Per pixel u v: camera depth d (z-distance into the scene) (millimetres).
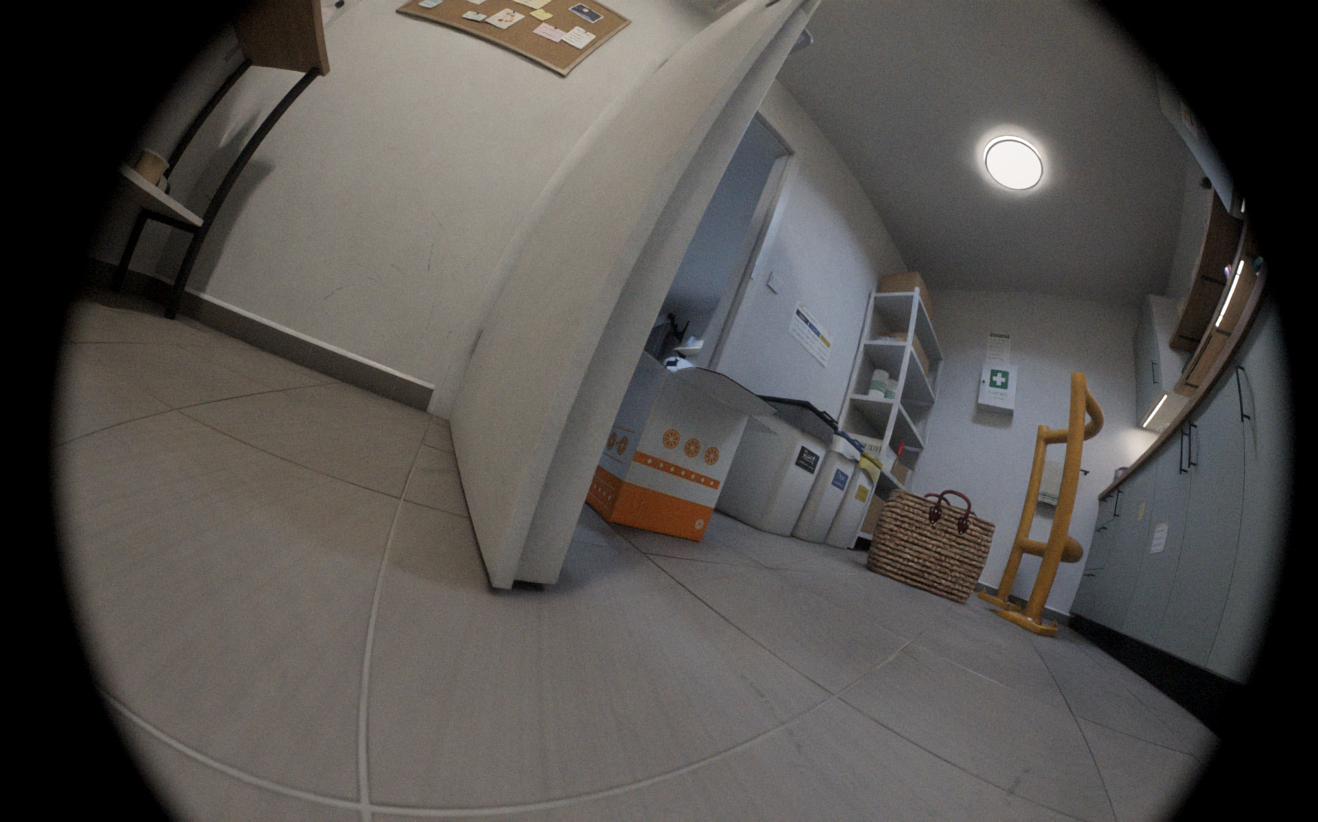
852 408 2210
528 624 198
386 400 756
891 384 2077
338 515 189
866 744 158
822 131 1577
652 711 159
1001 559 1688
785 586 540
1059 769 83
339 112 404
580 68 794
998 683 276
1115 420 1134
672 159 214
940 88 828
